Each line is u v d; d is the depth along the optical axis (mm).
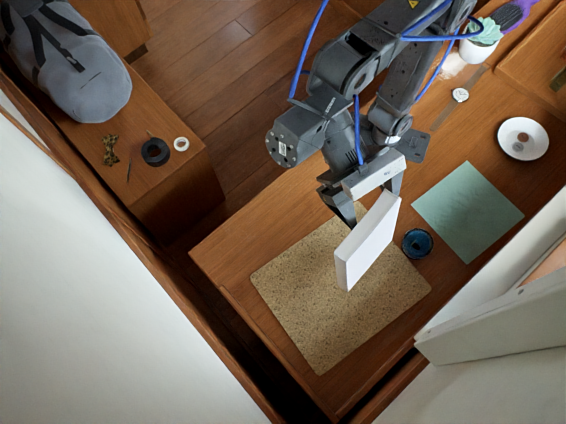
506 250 694
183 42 2235
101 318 298
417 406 533
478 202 1016
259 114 2084
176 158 1508
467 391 424
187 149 1518
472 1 719
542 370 323
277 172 1984
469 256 976
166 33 2258
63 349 206
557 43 1143
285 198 1037
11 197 330
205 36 2243
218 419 379
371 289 956
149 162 1471
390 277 963
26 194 382
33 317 203
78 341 230
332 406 888
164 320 520
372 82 2119
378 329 929
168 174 1490
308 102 642
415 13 632
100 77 1379
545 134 1041
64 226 421
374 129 1032
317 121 623
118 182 1486
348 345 921
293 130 607
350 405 868
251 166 1999
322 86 664
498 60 1139
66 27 1342
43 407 154
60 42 1389
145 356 324
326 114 623
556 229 702
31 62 1398
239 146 2035
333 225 1006
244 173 1989
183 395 336
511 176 1035
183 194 1658
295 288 963
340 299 952
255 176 1982
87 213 634
